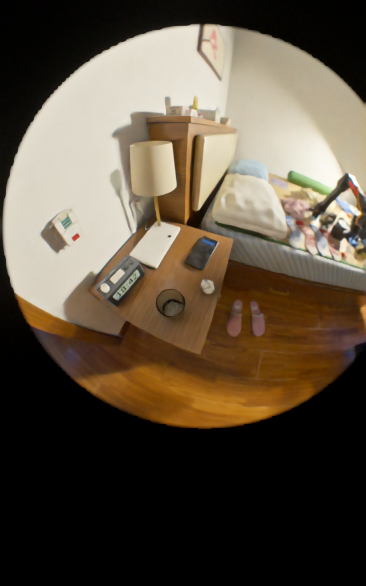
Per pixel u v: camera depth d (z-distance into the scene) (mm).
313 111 973
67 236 221
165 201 598
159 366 491
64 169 200
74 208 261
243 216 628
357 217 414
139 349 545
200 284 418
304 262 599
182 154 436
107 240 417
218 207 677
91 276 359
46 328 150
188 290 398
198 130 447
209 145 491
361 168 1046
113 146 320
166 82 369
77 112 162
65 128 156
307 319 724
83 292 323
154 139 423
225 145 823
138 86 275
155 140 425
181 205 584
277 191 1154
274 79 902
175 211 617
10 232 94
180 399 349
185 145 412
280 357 540
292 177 1391
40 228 171
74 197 253
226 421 239
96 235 362
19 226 115
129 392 320
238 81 1061
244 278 807
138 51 173
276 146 1464
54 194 193
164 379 434
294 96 956
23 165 97
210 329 704
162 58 264
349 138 927
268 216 633
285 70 764
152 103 376
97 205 340
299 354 530
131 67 202
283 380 412
